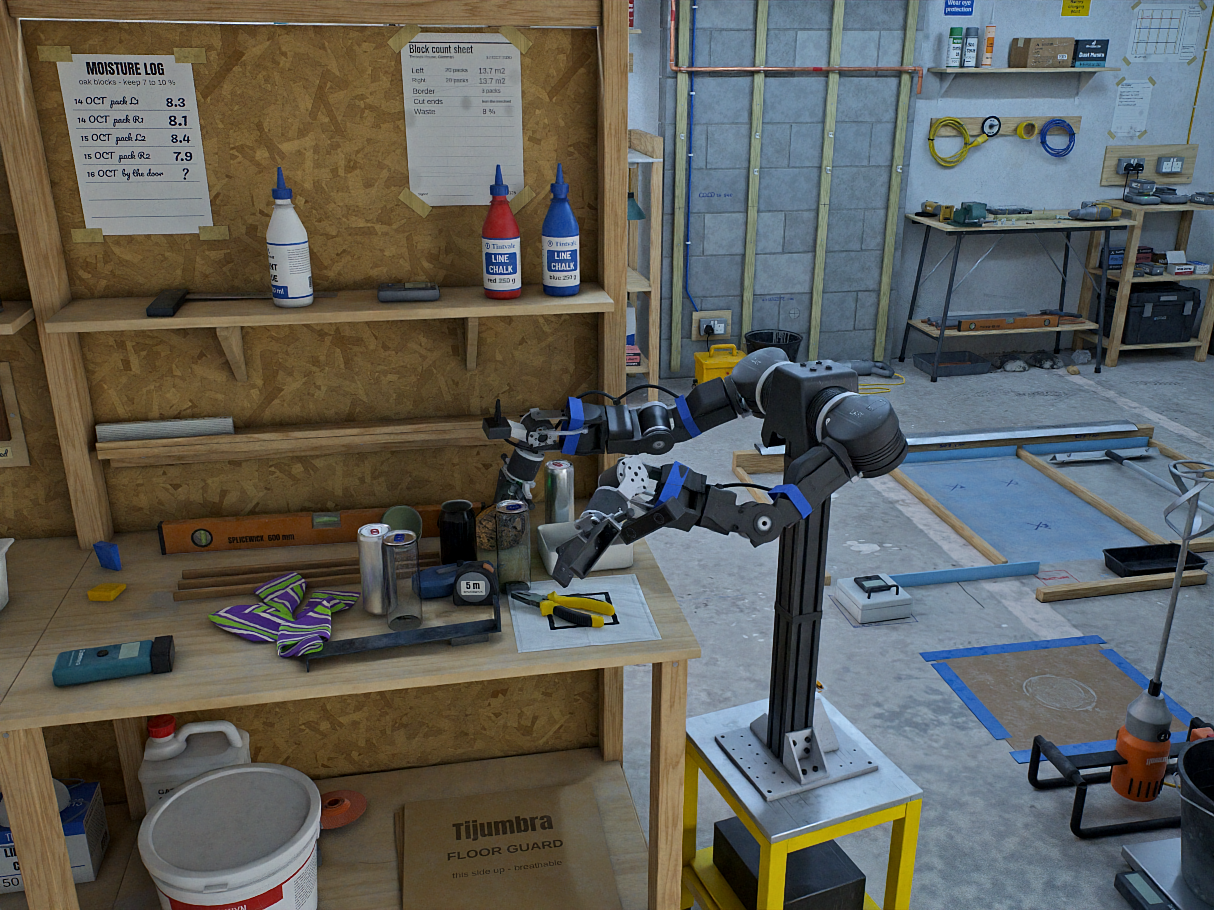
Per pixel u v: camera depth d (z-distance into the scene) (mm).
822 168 5700
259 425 2079
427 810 2260
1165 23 5974
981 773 2750
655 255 5239
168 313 1811
